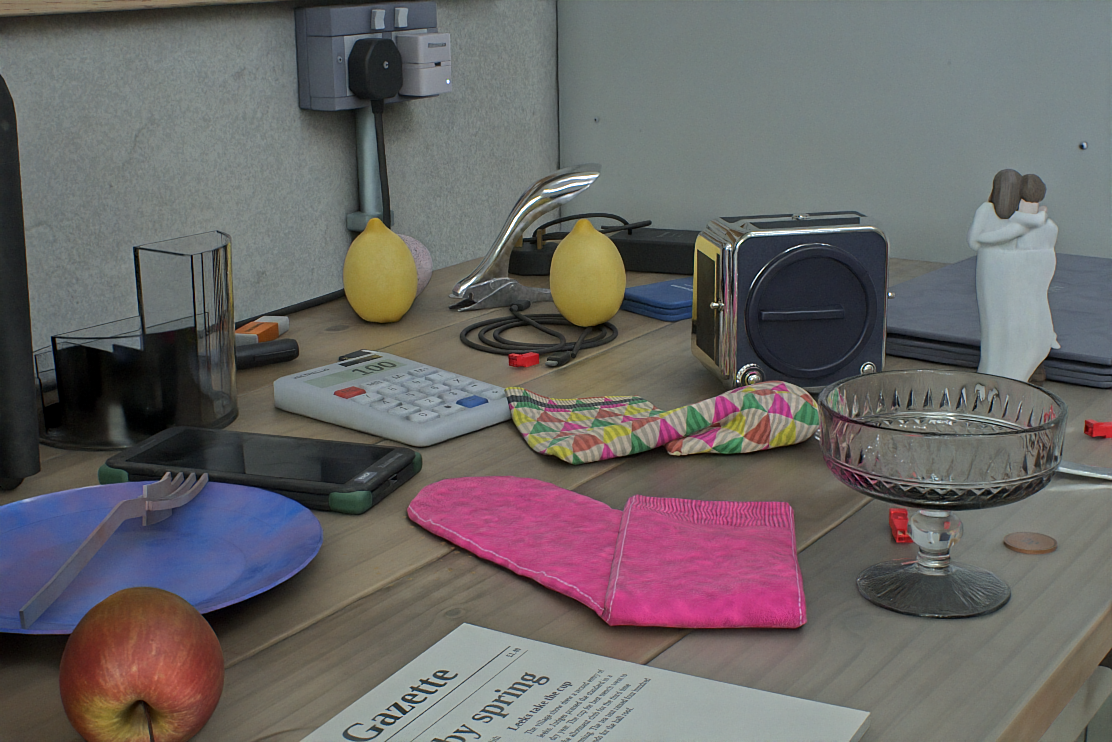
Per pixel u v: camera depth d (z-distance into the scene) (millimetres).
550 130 1738
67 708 600
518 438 1001
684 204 1681
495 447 984
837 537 829
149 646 593
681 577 742
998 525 842
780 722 624
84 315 1243
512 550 796
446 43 1453
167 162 1293
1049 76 1445
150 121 1273
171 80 1285
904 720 636
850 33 1539
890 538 826
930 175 1527
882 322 1074
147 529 842
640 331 1265
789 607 712
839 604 746
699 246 1100
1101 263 1375
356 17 1394
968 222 1516
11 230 871
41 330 1211
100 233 1246
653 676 665
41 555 810
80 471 954
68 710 600
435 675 668
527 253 1472
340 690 670
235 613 748
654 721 627
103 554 810
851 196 1576
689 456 961
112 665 589
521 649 691
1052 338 1056
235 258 1369
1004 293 1045
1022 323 1049
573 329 1275
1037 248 1041
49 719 650
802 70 1575
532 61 1693
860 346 1069
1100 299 1244
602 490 905
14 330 885
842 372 1078
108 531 770
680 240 1473
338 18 1375
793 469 934
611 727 623
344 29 1383
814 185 1595
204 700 605
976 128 1492
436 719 632
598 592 745
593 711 636
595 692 652
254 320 1304
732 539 788
